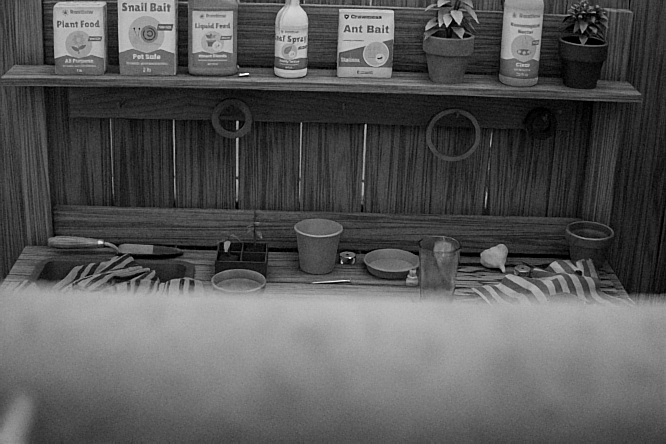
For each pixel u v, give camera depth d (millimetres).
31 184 2504
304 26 2303
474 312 284
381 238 2590
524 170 2602
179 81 2301
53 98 2514
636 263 2698
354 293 2374
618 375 274
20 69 2356
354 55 2341
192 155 2570
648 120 2563
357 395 272
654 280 2719
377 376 271
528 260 2577
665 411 275
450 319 281
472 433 276
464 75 2419
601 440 279
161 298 283
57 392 269
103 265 2450
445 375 272
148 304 281
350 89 2316
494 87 2327
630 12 2389
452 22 2318
